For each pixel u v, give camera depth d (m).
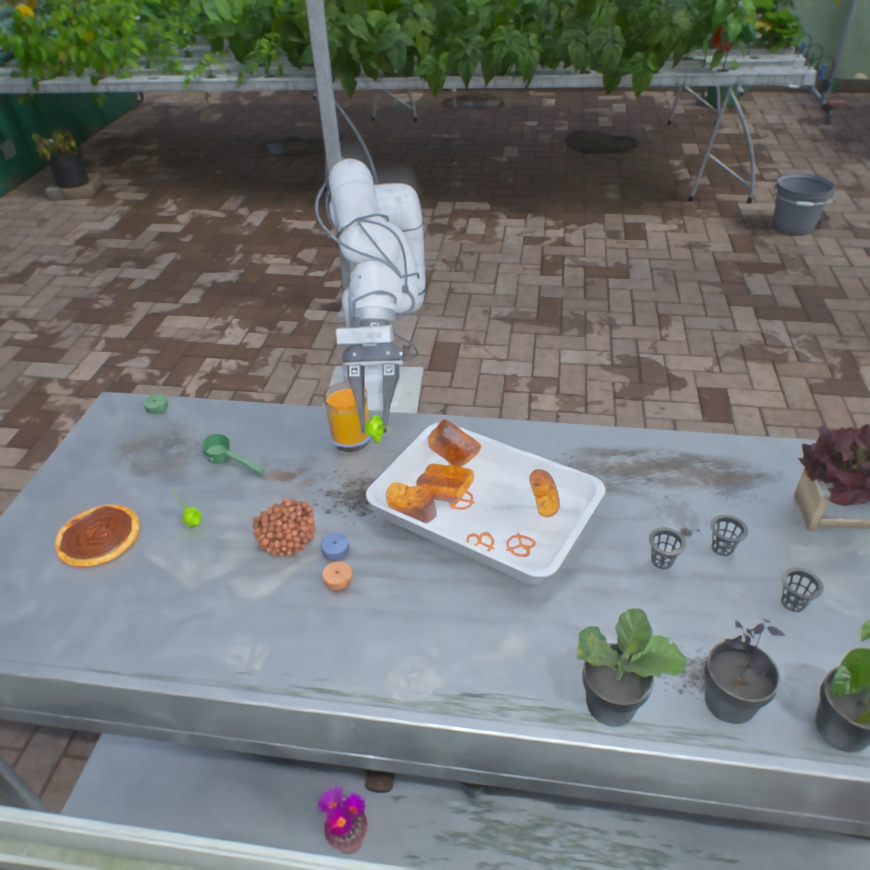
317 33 2.677
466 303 3.489
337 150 2.956
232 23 3.961
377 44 3.607
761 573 1.161
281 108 5.960
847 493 1.150
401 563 1.201
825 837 1.424
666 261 3.746
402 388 1.711
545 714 0.992
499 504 1.294
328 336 3.308
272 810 1.498
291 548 1.213
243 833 1.466
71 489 1.361
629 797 0.922
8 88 4.271
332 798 1.406
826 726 0.935
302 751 0.975
